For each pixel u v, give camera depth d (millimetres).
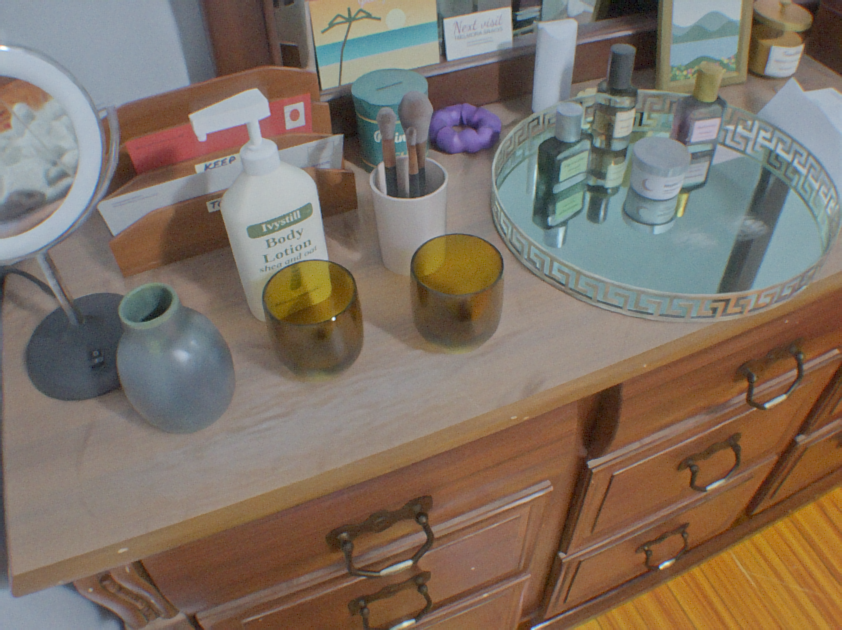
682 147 738
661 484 967
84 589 552
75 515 522
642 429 767
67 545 504
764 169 784
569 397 599
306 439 567
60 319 637
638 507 996
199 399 533
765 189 758
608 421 747
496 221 737
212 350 535
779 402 790
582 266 683
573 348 622
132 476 547
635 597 1311
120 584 570
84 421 585
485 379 602
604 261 686
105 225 771
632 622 1326
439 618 988
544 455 709
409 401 590
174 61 764
